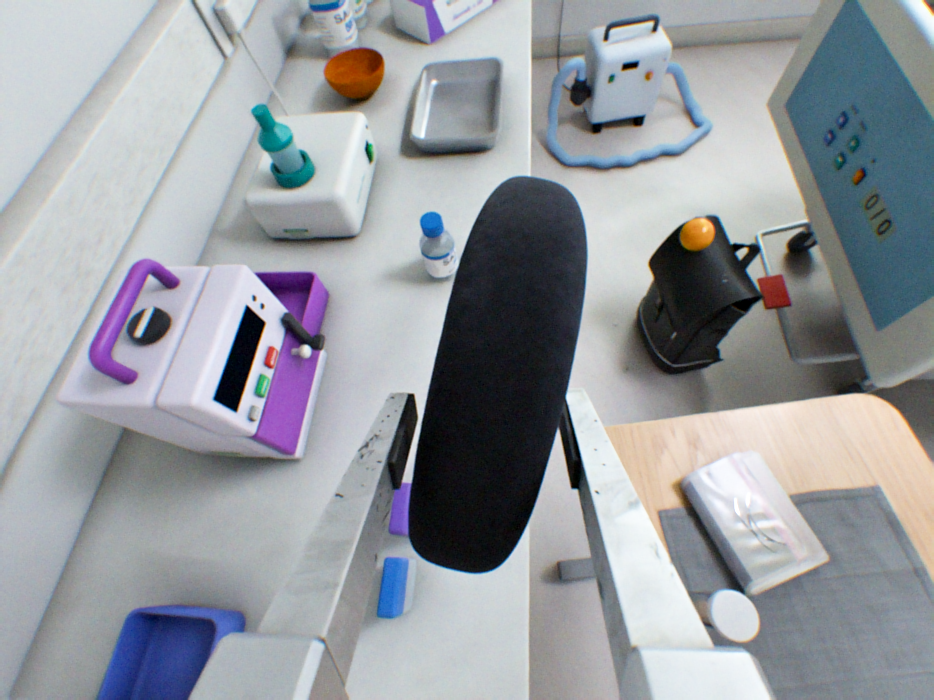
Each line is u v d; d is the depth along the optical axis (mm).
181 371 364
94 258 483
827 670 415
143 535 506
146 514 517
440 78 834
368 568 94
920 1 815
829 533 466
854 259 930
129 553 498
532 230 118
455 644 422
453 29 926
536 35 2251
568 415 123
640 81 1796
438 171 730
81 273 469
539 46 2285
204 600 466
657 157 1912
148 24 585
